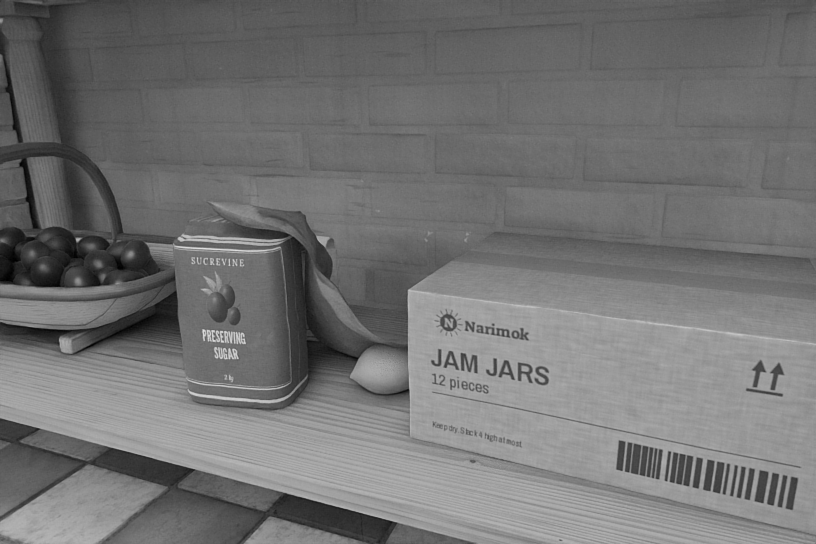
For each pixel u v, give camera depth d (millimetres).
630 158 849
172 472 862
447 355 545
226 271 603
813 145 766
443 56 908
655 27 796
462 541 723
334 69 978
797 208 791
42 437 955
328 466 544
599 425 502
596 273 587
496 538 467
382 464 546
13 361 768
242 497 806
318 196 1051
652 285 549
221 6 1024
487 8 867
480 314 520
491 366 530
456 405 557
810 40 739
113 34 1122
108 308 734
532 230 930
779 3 743
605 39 822
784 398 438
